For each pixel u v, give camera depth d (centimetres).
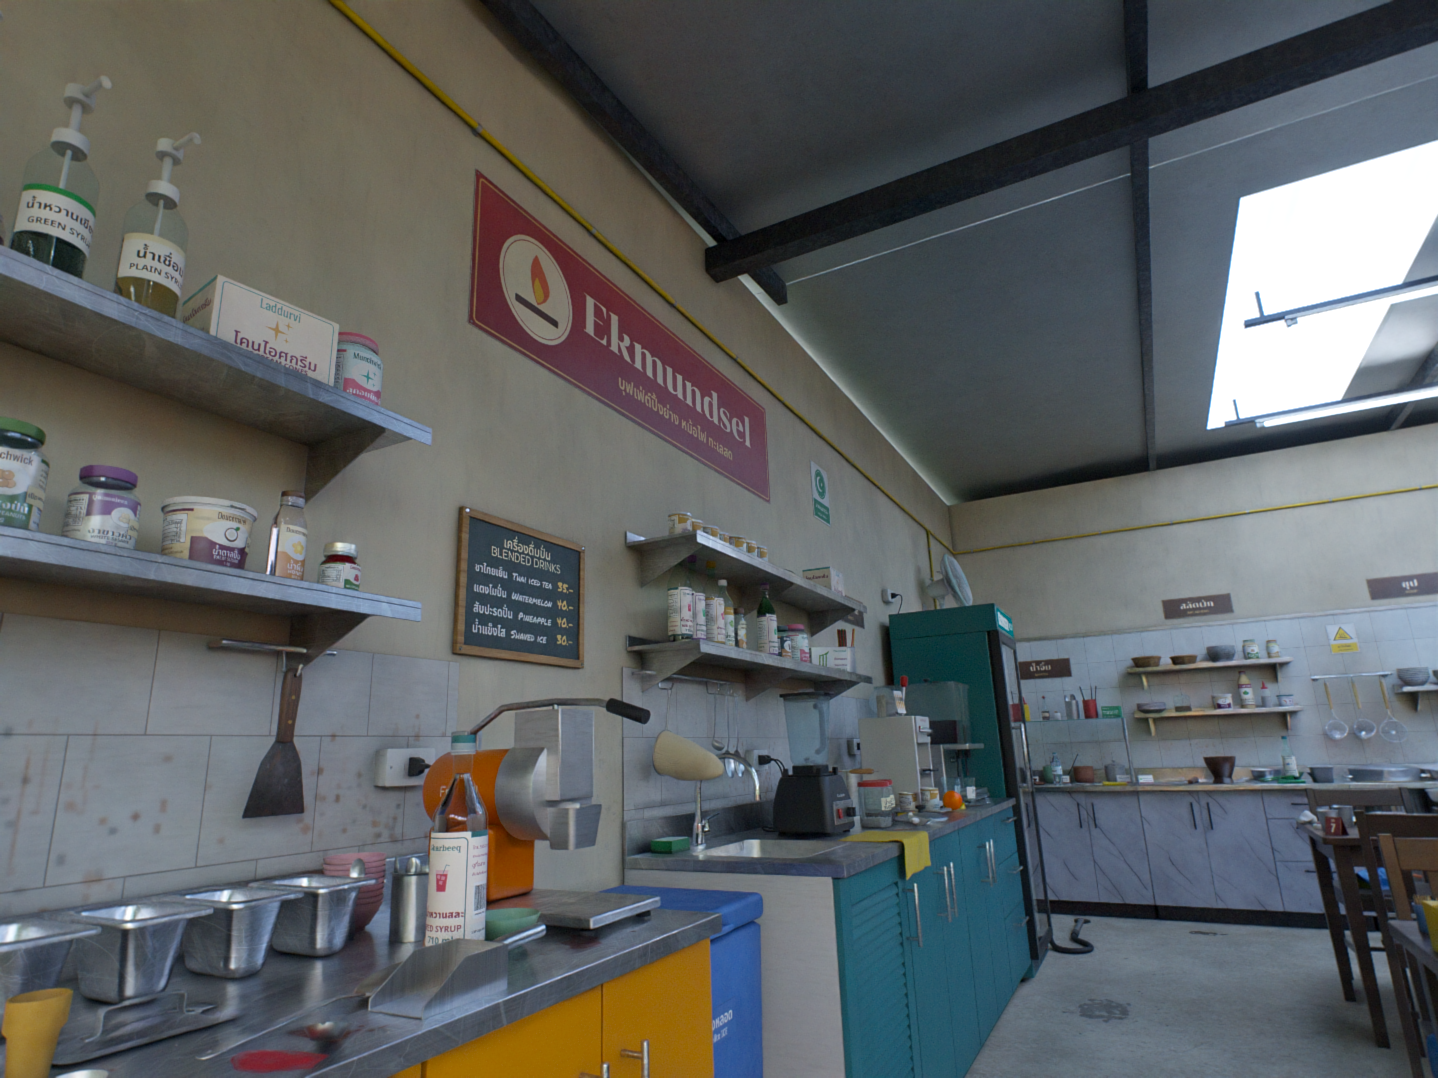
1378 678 544.2
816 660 341.1
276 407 137.1
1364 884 371.7
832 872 193.7
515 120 229.8
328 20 174.9
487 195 213.2
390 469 171.5
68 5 128.5
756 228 338.9
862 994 196.3
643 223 288.6
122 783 118.5
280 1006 92.7
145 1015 89.6
